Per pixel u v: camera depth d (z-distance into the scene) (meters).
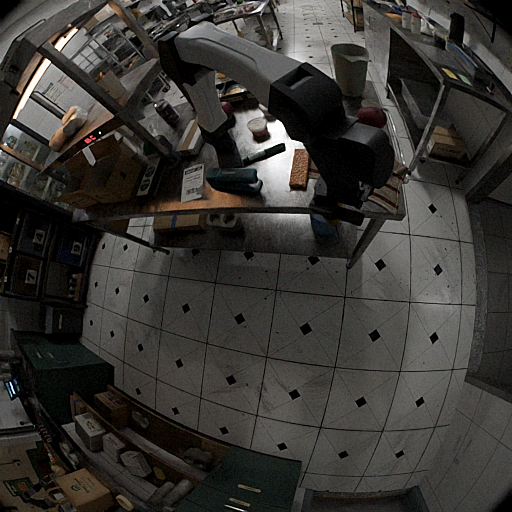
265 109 0.623
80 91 1.608
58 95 1.332
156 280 1.735
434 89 0.979
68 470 0.582
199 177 0.638
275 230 1.217
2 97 0.159
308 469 1.028
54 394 1.033
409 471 0.744
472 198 0.962
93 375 1.472
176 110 0.797
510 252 0.798
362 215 0.306
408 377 0.993
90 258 2.174
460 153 0.831
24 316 1.466
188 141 0.652
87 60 1.429
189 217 1.323
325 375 1.182
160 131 0.790
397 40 0.712
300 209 0.520
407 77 1.023
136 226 1.965
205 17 0.162
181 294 1.624
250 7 1.083
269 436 1.185
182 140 0.666
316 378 1.195
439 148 0.888
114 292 1.897
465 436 0.522
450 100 0.853
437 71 0.428
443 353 0.934
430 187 1.159
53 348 1.413
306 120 0.194
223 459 0.985
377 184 0.210
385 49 0.905
